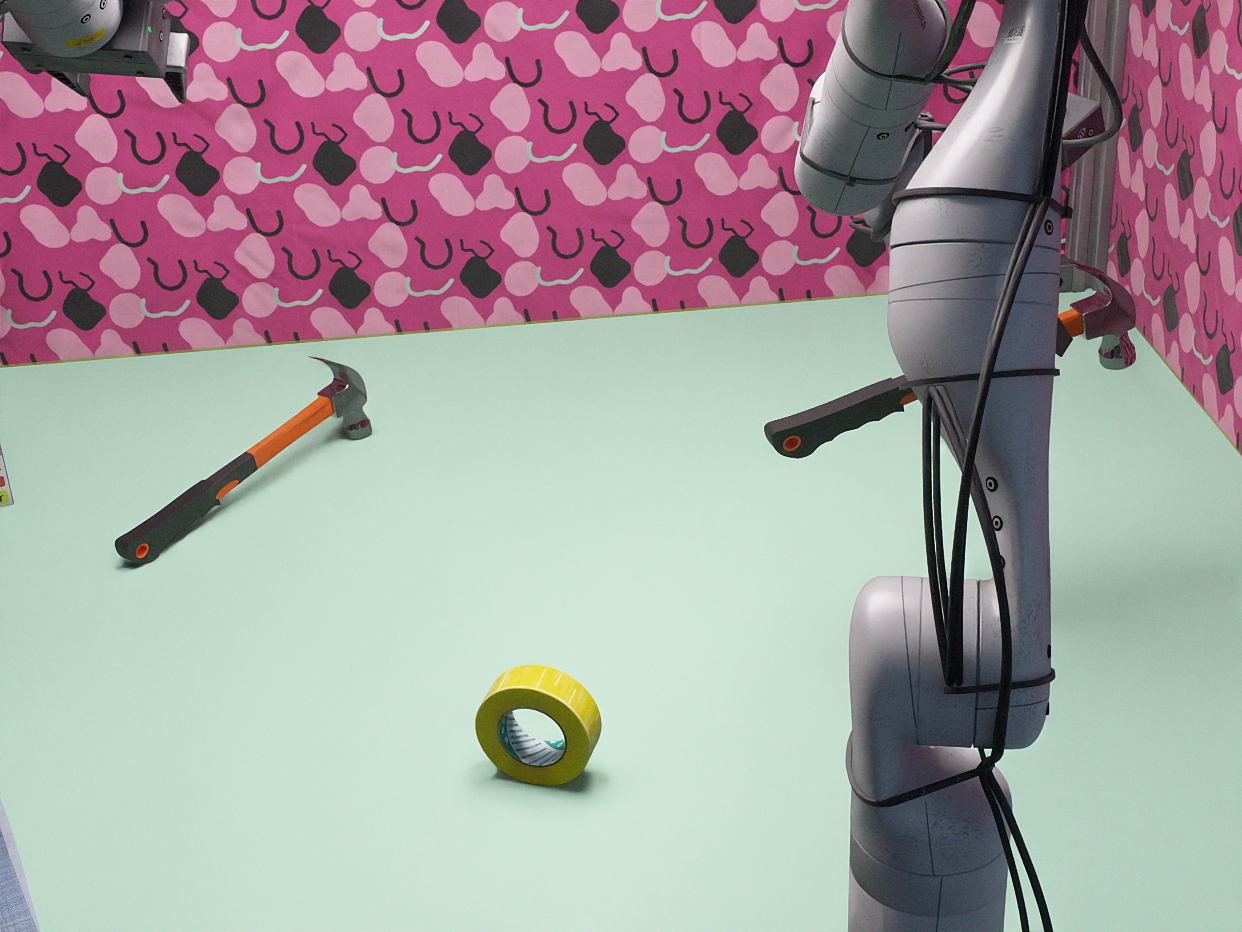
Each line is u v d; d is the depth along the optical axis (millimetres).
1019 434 990
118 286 2163
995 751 1002
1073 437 1936
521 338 2205
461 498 1881
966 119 1012
